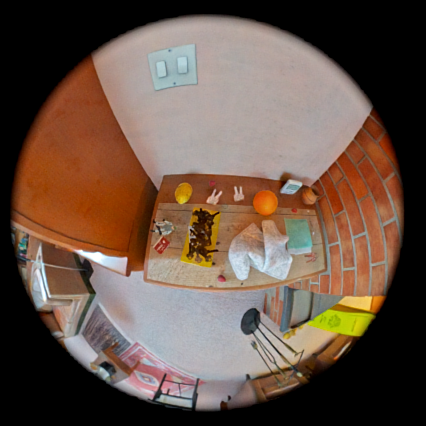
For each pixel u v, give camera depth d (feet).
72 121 0.253
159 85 0.504
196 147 1.202
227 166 1.468
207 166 1.491
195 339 2.271
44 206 0.210
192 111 0.792
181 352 1.962
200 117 0.853
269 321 2.424
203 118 0.863
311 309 1.462
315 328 1.756
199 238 1.116
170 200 1.458
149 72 0.375
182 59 0.311
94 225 0.701
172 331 2.384
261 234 1.204
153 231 1.254
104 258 1.115
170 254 1.178
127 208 1.209
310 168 1.210
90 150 0.544
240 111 0.762
